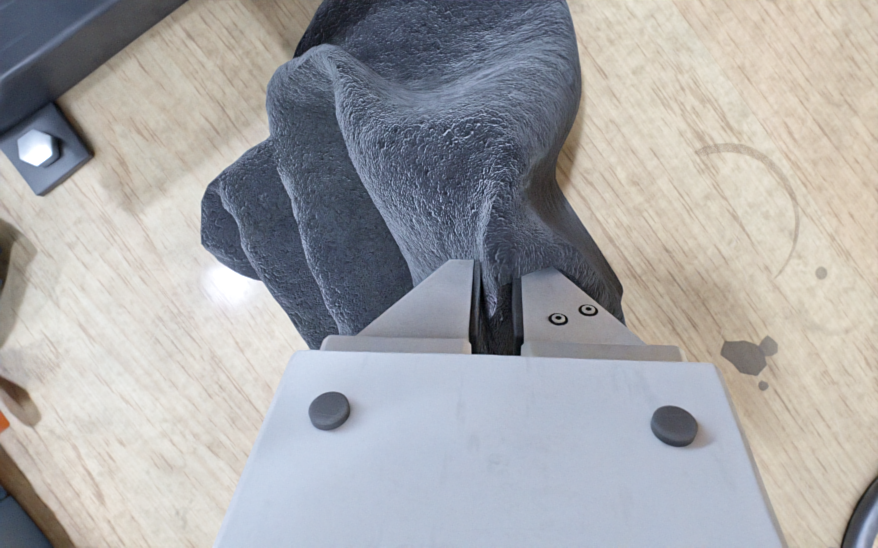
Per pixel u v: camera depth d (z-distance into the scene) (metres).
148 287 0.237
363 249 0.214
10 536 0.223
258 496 0.071
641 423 0.076
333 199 0.211
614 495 0.068
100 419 0.236
